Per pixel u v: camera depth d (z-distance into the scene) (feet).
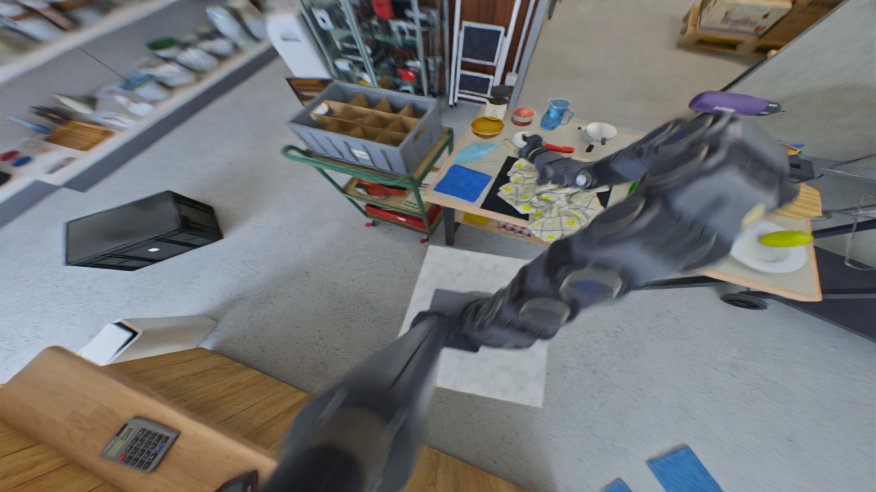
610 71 7.313
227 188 5.672
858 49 3.497
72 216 5.425
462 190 2.353
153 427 1.870
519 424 3.571
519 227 4.252
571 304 0.623
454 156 2.561
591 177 1.036
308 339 4.162
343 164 2.749
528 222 2.193
